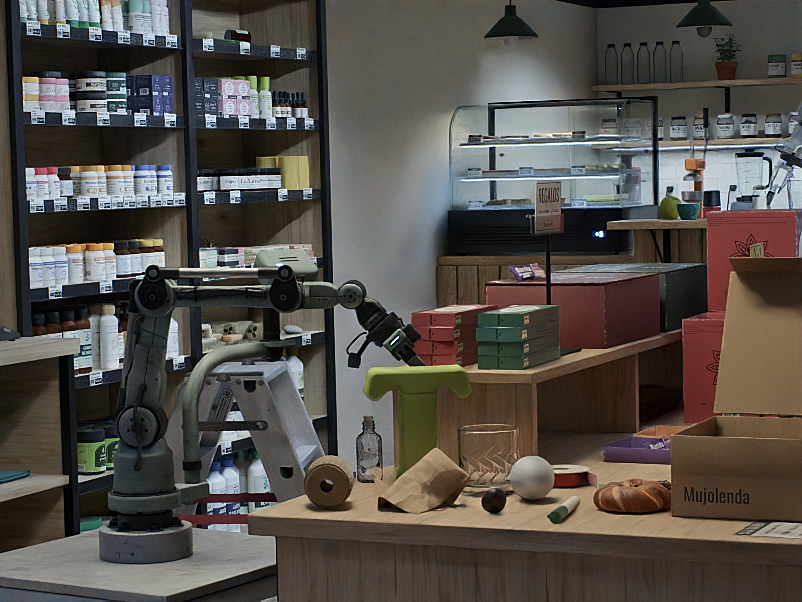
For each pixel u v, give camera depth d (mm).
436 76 8829
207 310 6972
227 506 6538
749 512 2658
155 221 6290
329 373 7106
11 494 5056
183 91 6203
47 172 5616
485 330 3136
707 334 3656
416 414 2966
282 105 6857
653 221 8117
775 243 3791
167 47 6107
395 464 3188
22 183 5405
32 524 5354
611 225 8190
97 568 3025
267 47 6701
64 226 6172
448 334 3163
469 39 9172
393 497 2800
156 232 6291
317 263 7044
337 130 7938
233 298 3067
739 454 2659
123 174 5977
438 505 2824
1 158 5415
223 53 6742
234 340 6585
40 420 5321
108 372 5826
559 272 3823
